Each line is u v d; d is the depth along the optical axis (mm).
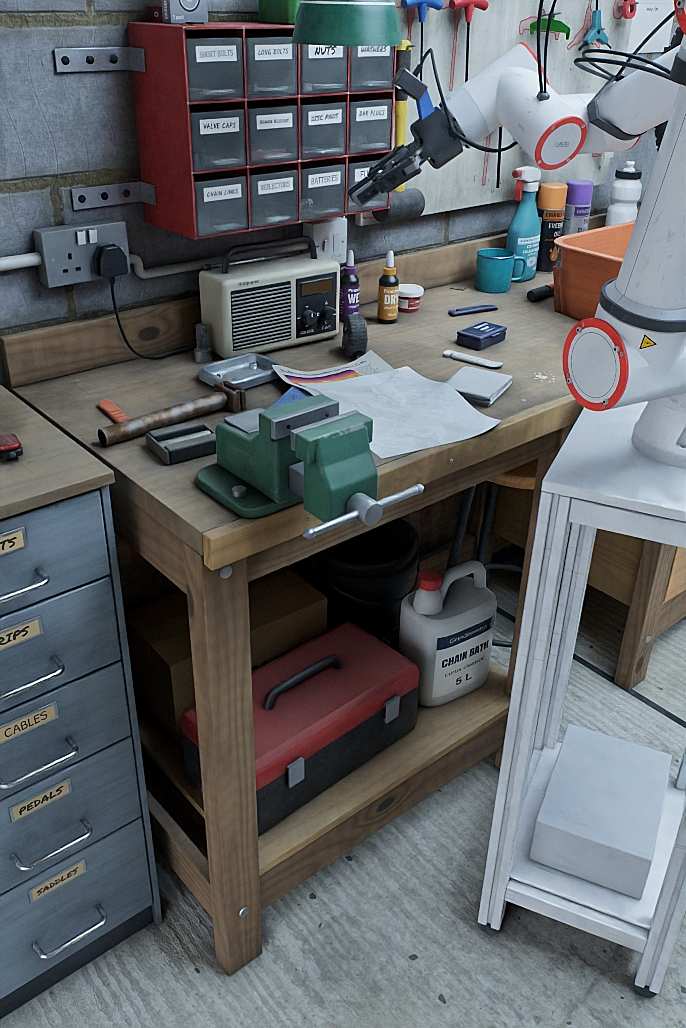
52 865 1412
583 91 2081
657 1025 1500
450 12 1744
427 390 1491
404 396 1486
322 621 1858
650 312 1059
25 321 1482
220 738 1293
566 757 1680
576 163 2166
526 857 1606
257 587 1864
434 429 1378
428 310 1897
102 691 1331
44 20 1322
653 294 1050
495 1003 1528
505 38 1862
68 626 1244
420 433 1365
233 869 1440
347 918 1662
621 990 1552
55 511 1159
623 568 2182
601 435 1310
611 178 2343
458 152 1319
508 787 1465
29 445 1240
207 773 1343
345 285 1774
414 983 1556
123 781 1434
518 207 2041
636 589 2103
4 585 1153
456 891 1717
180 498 1181
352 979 1560
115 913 1549
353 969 1576
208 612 1178
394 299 1790
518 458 1521
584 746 1706
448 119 1277
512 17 1852
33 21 1313
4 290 1440
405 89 1273
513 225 2043
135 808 1477
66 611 1232
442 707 1854
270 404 1453
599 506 1171
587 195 2119
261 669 1698
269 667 1701
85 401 1449
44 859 1338
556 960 1598
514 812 1475
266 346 1637
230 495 1159
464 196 1966
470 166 1942
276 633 1786
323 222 1754
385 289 1778
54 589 1205
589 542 1592
